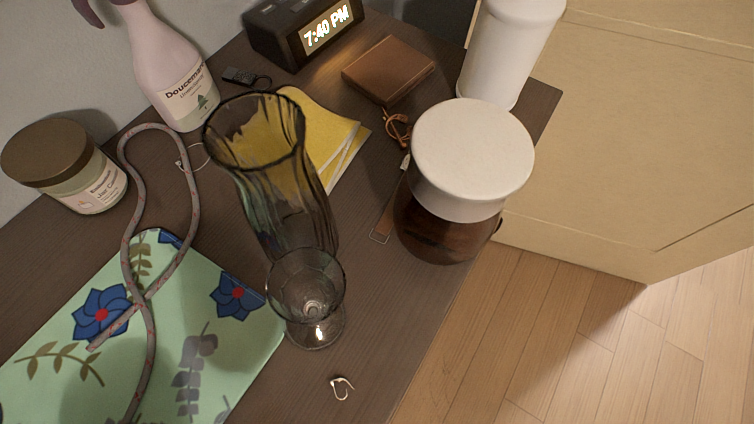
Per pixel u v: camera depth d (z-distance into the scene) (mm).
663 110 668
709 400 1108
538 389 1106
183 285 387
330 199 445
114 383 344
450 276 406
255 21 490
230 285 389
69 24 386
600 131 751
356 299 391
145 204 433
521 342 1166
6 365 347
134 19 362
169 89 417
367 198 447
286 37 490
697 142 706
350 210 439
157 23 381
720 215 859
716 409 1098
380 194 450
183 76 424
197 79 444
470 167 271
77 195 383
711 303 1244
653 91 642
